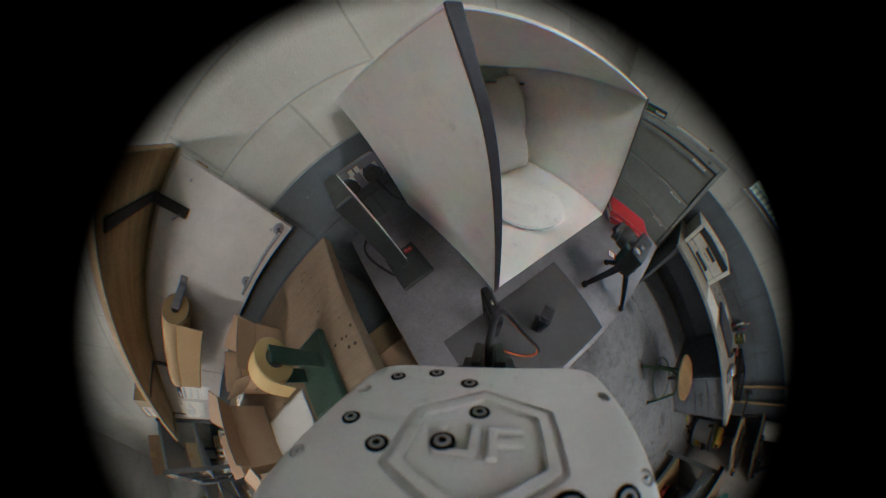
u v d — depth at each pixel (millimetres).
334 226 483
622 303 272
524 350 359
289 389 258
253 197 200
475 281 416
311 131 150
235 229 209
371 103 86
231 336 325
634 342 803
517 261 391
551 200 361
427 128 107
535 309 364
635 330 808
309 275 456
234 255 261
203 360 330
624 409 753
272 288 496
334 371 348
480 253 312
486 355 136
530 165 421
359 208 188
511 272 391
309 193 326
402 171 292
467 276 423
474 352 123
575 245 353
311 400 351
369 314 1044
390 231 518
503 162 349
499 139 269
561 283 353
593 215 334
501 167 368
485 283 409
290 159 190
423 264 448
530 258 382
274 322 488
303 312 434
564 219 365
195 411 338
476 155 108
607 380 860
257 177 160
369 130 184
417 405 51
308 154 213
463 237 329
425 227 483
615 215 278
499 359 108
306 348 377
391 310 465
